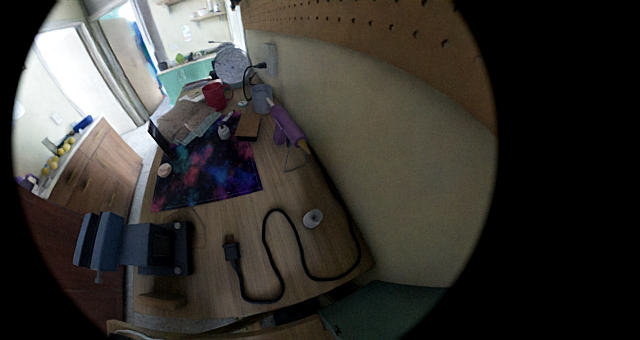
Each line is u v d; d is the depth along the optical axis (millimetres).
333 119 239
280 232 231
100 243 116
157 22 1315
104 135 969
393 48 79
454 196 55
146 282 165
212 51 1766
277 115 300
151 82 2485
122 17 1547
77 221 488
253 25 476
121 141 1199
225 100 536
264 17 341
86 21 827
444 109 61
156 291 155
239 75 560
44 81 481
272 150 369
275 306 143
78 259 90
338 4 111
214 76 570
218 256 209
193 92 665
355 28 108
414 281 77
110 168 977
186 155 391
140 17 1212
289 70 360
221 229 245
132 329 90
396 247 120
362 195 195
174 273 175
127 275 677
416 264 82
